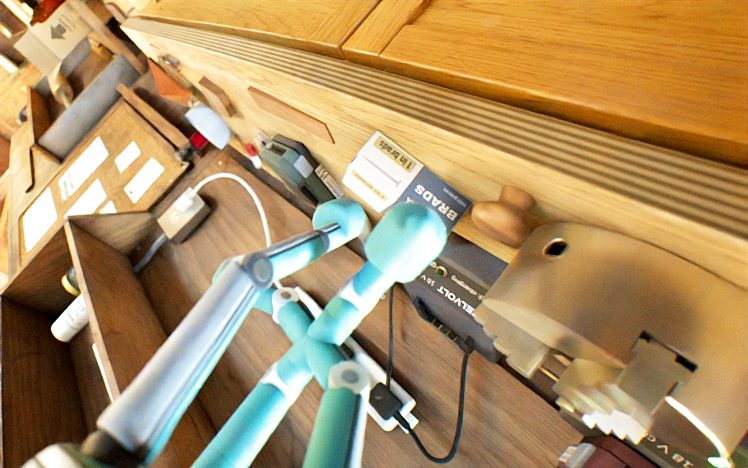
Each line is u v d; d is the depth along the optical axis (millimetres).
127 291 800
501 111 168
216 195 938
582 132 137
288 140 458
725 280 100
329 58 285
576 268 132
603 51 153
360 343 514
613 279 119
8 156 4201
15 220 1698
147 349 639
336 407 99
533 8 194
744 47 115
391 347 461
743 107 103
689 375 95
